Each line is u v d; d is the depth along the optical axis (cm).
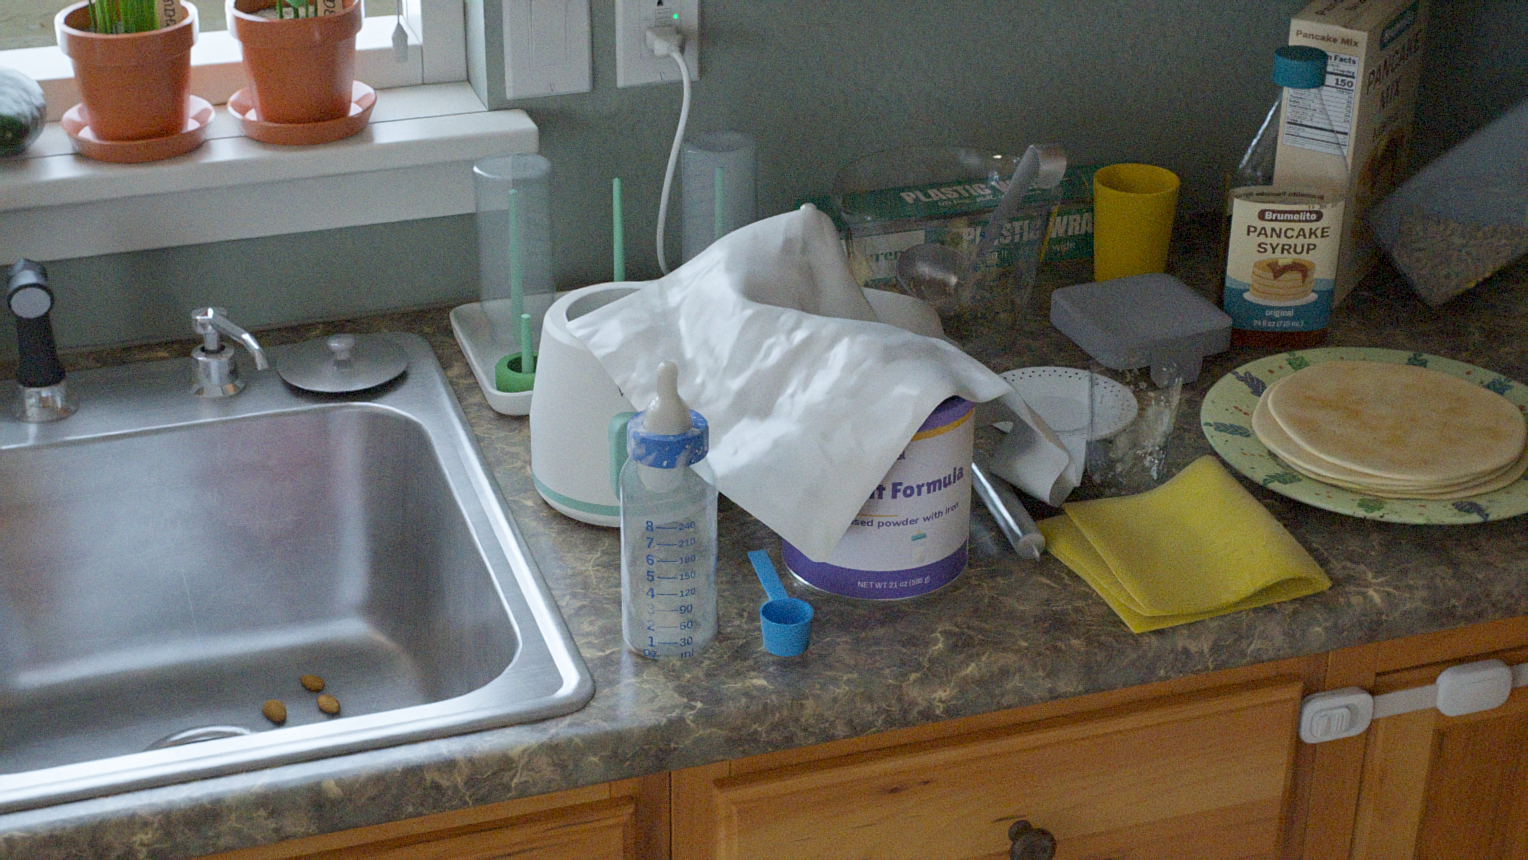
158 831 138.7
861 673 151.8
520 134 189.9
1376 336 195.7
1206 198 218.4
